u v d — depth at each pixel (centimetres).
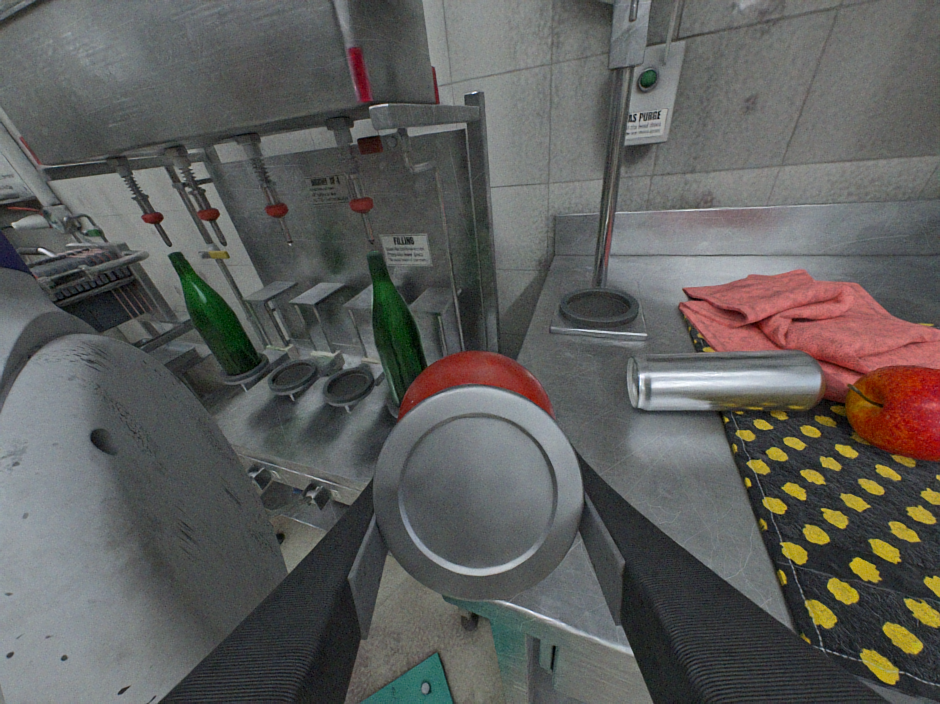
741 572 21.7
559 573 22.9
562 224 71.6
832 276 52.8
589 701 29.9
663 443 30.6
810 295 39.6
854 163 54.0
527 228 77.7
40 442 7.2
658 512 25.5
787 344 37.2
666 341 43.6
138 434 9.9
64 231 96.8
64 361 9.1
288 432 78.0
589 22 55.3
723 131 57.2
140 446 9.7
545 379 40.1
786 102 52.8
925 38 45.2
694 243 65.2
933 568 20.4
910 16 44.7
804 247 59.7
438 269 75.9
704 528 24.2
